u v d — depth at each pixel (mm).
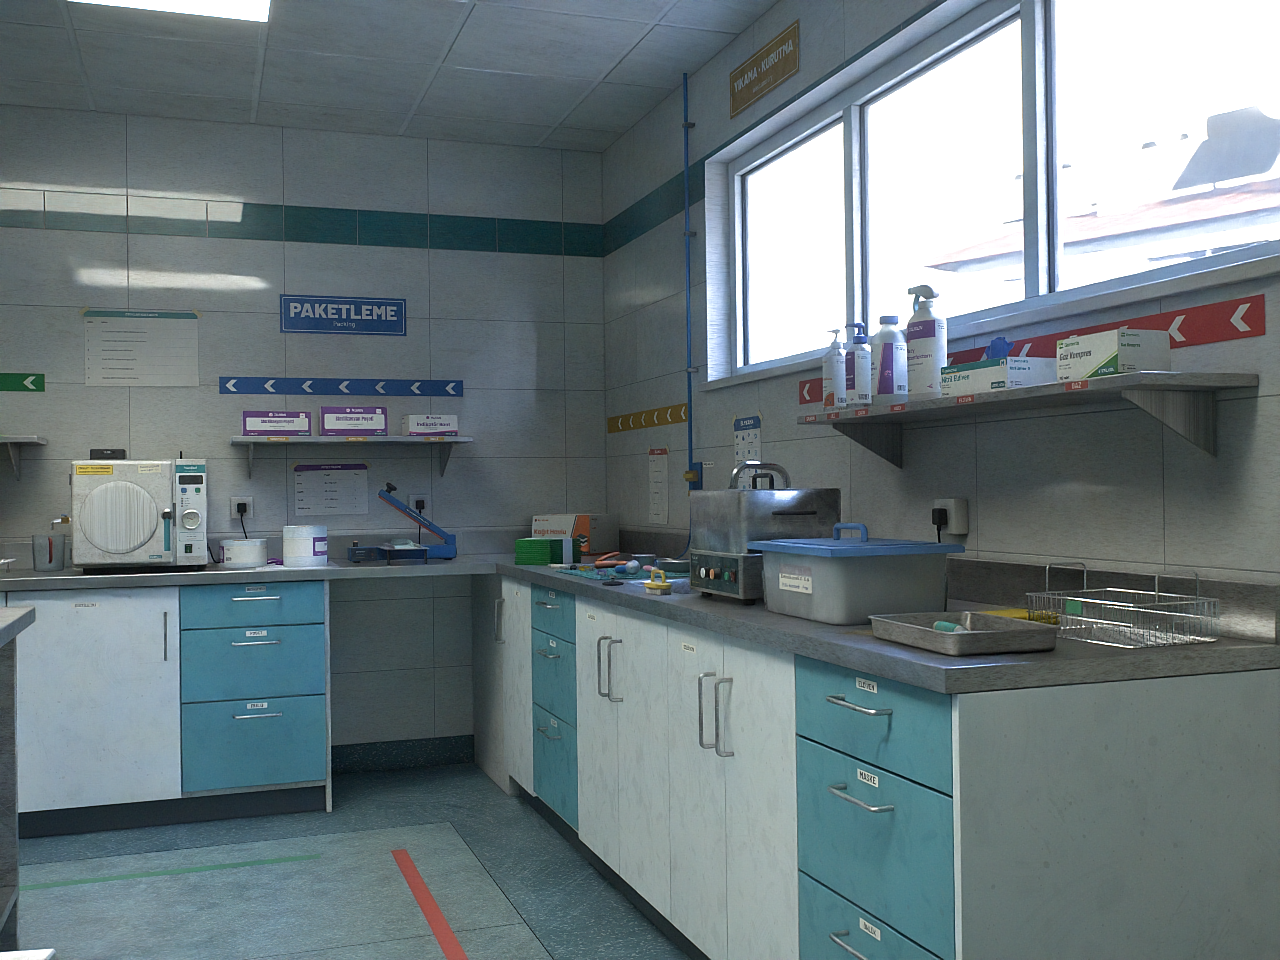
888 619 2268
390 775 5141
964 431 2955
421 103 4853
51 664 4245
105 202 4906
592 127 5206
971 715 1885
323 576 4526
